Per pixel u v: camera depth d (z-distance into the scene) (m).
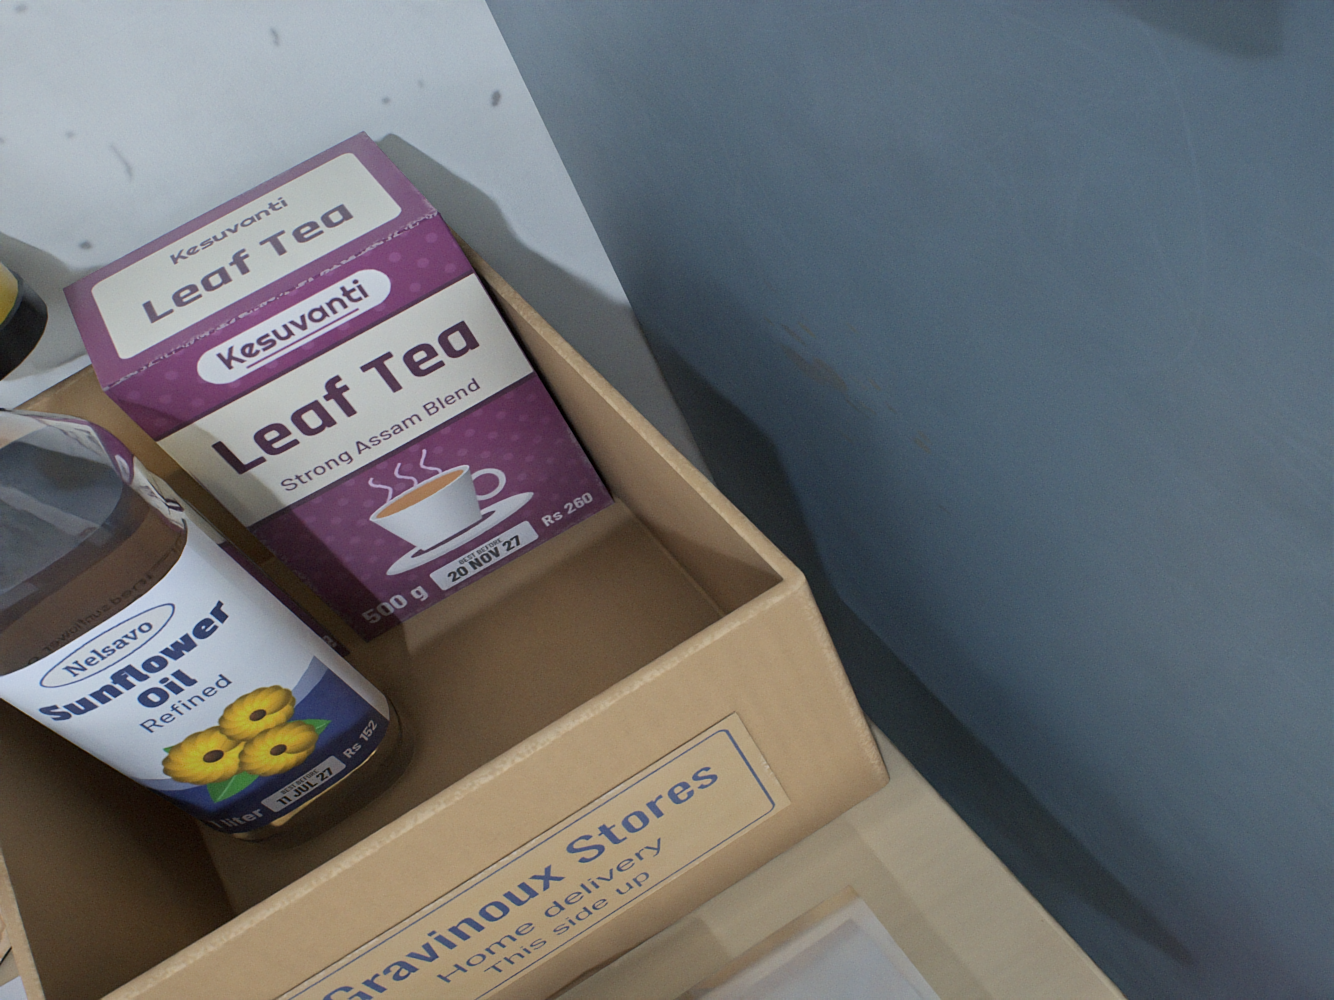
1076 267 0.243
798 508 0.601
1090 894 0.598
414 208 0.430
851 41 0.261
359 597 0.532
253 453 0.457
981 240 0.269
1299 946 0.383
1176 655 0.324
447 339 0.462
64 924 0.360
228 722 0.425
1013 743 0.536
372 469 0.487
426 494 0.508
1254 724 0.309
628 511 0.562
